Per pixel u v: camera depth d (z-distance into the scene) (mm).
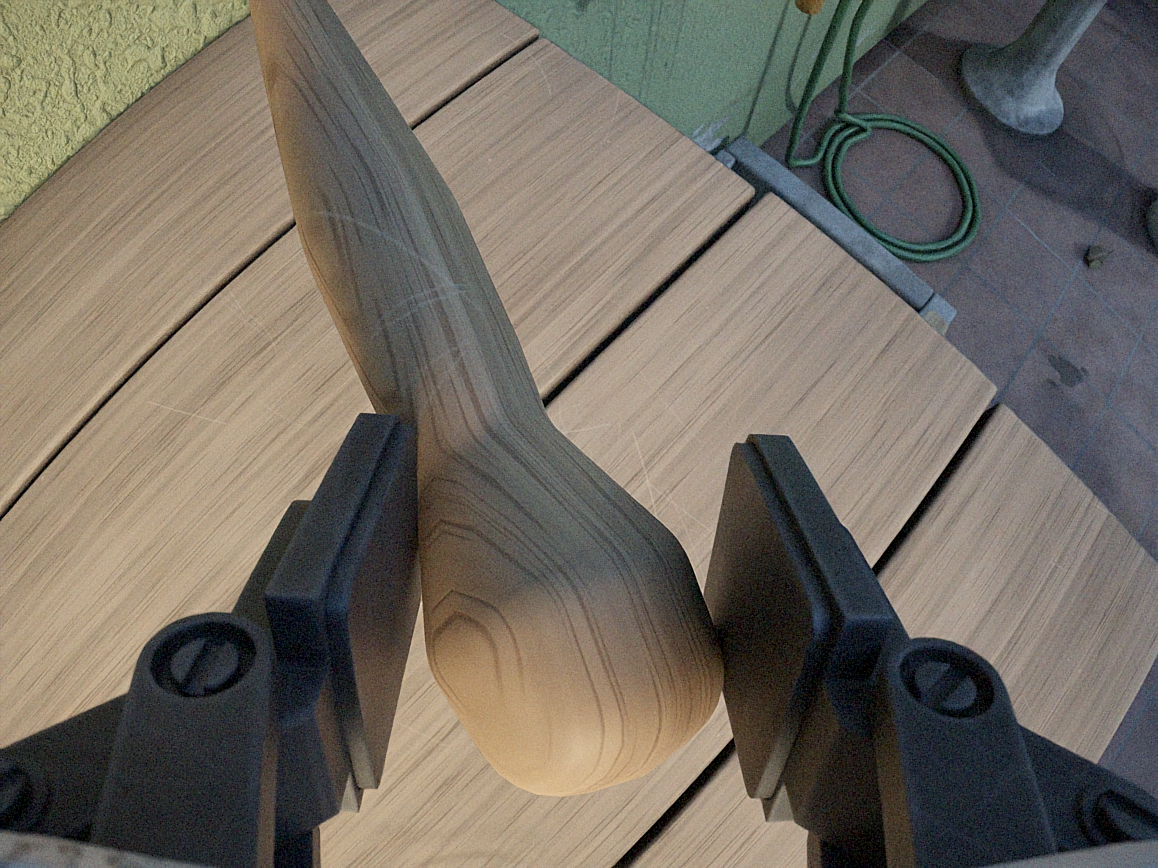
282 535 80
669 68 804
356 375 273
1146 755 1029
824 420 275
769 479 87
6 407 264
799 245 297
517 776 85
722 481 267
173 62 327
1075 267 1305
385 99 123
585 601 83
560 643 81
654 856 228
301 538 67
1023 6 1545
